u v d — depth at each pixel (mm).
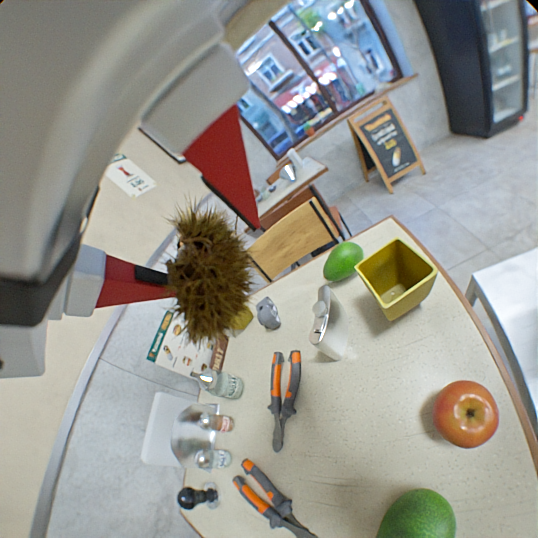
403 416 147
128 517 164
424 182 1003
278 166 1706
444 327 158
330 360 270
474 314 130
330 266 313
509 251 379
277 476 201
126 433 282
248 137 1457
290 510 144
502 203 432
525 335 107
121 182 503
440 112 780
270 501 176
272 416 282
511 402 59
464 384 88
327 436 199
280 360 323
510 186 383
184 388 475
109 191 453
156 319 494
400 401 160
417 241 244
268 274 779
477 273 221
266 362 372
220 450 274
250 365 402
